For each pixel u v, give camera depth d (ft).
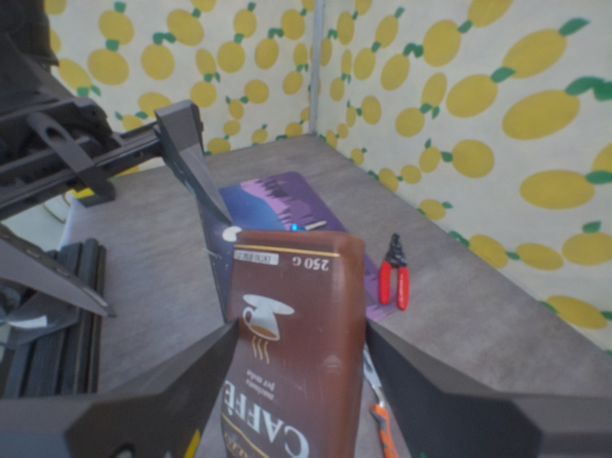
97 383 0.972
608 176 0.901
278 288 0.339
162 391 0.201
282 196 1.909
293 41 2.045
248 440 0.355
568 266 1.112
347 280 0.304
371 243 1.565
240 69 1.994
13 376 0.881
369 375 0.986
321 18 1.974
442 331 1.157
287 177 2.109
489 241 1.408
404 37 1.420
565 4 0.843
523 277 1.309
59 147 0.359
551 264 1.170
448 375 0.221
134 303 1.236
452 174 1.465
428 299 1.280
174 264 1.419
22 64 0.340
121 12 1.451
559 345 1.116
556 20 0.876
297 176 2.124
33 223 2.988
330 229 1.648
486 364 1.054
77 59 1.495
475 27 1.100
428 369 0.231
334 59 2.037
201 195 0.499
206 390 0.273
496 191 1.276
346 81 2.004
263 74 2.112
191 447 0.243
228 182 2.046
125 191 1.932
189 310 1.214
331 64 2.095
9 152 0.353
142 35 1.566
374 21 1.561
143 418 0.180
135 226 1.644
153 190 1.947
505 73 1.065
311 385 0.295
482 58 1.120
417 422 0.235
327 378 0.289
